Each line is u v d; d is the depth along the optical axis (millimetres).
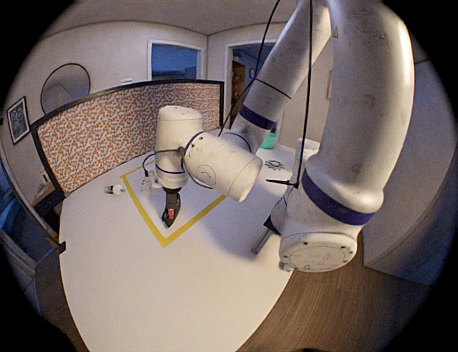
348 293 561
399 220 479
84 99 409
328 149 142
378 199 99
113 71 762
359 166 102
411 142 411
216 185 237
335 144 127
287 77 199
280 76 201
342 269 793
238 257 395
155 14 519
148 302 231
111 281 243
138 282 276
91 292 171
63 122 358
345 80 82
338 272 782
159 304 235
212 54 1548
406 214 401
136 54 842
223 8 618
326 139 145
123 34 537
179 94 1044
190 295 278
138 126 890
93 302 144
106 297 187
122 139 811
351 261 830
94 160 678
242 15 753
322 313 502
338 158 126
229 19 864
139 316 181
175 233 458
